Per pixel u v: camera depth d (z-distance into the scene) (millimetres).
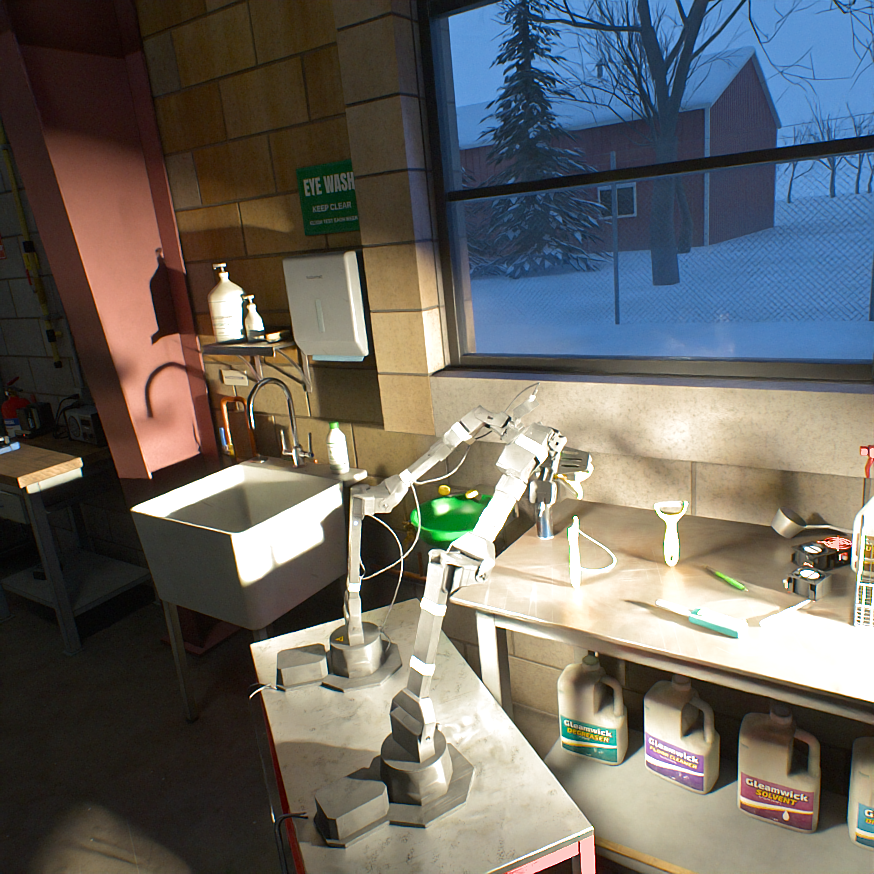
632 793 1871
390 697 1600
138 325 2831
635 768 1954
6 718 2769
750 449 1751
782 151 1648
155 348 2902
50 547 3055
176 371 2992
